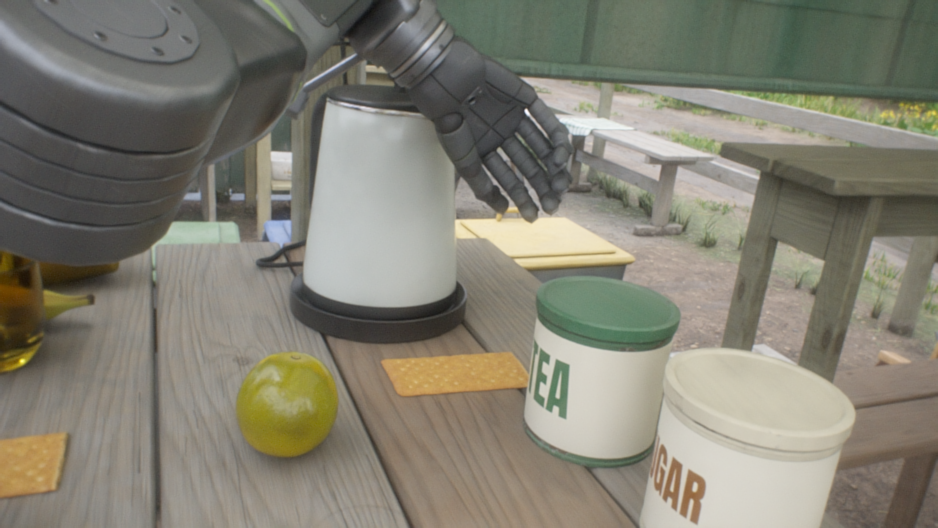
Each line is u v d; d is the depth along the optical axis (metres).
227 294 0.792
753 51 1.397
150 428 0.551
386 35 0.552
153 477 0.502
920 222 1.261
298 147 0.981
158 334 0.695
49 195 0.273
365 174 0.689
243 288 0.811
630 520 0.513
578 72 1.258
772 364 0.500
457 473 0.536
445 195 0.728
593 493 0.531
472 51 0.577
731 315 1.340
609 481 0.547
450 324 0.756
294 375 0.507
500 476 0.538
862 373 1.525
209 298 0.777
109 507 0.468
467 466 0.545
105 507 0.468
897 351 2.850
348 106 0.683
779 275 3.584
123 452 0.521
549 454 0.571
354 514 0.484
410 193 0.698
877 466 2.063
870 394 1.438
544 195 0.639
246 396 0.507
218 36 0.307
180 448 0.532
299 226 1.007
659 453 0.473
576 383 0.545
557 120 0.632
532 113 0.631
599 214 4.331
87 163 0.267
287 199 3.905
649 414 0.565
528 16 1.206
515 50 1.216
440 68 0.570
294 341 0.705
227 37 0.333
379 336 0.715
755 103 3.772
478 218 3.980
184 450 0.530
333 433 0.567
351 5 0.463
